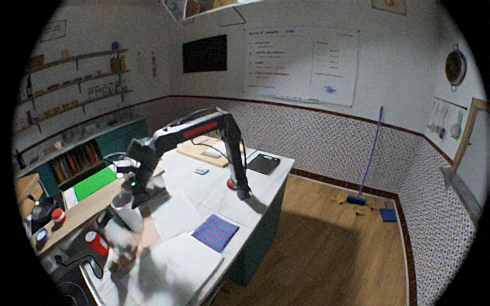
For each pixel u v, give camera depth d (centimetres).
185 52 245.0
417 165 139.6
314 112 198.8
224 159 110.0
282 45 181.0
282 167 107.6
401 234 128.2
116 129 192.8
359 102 166.7
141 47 222.3
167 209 70.9
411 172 151.4
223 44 209.2
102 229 36.6
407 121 142.1
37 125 92.6
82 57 130.4
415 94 125.5
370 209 175.0
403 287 74.8
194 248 53.1
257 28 183.9
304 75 185.2
